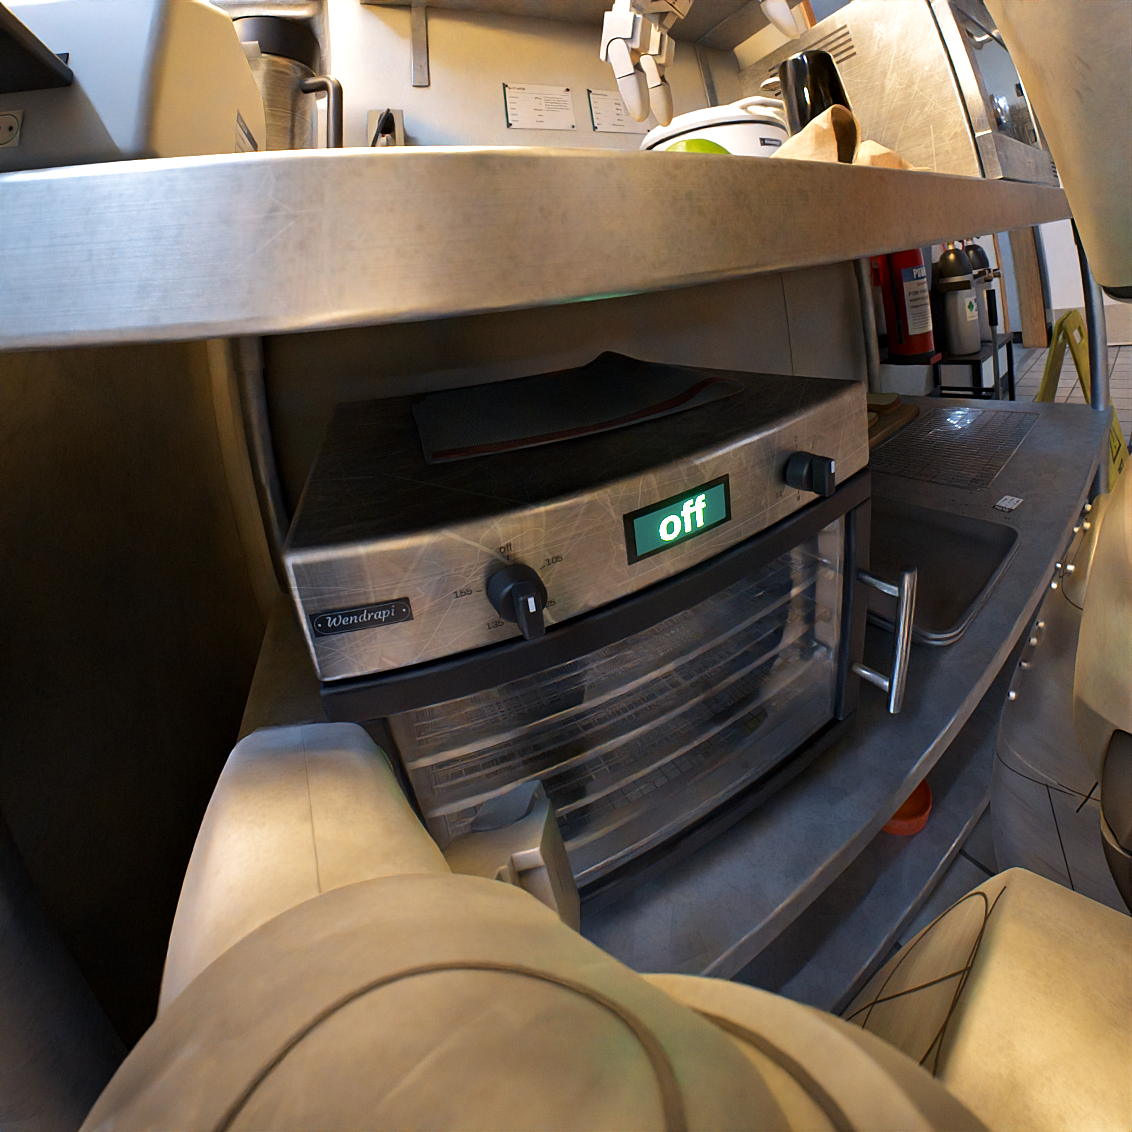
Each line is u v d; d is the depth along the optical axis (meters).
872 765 0.202
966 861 0.237
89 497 0.255
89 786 0.136
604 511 0.186
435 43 0.854
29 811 0.096
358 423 0.347
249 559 0.582
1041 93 0.079
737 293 1.049
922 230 0.185
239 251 0.082
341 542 0.148
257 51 0.411
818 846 0.156
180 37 0.114
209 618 0.393
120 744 0.177
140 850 0.142
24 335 0.061
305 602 0.134
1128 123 0.053
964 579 0.355
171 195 0.078
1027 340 2.294
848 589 0.248
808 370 1.116
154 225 0.075
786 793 0.202
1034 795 0.106
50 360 0.243
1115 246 0.064
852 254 0.157
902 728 0.223
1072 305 2.004
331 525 0.162
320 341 0.697
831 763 0.216
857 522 0.253
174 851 0.167
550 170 0.112
